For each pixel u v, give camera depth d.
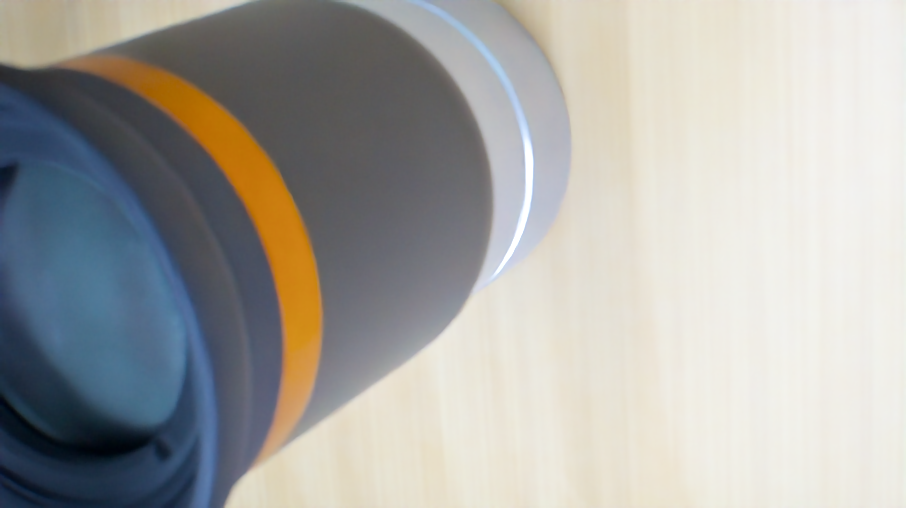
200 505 0.119
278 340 0.129
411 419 0.195
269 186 0.131
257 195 0.130
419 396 0.194
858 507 0.179
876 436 0.177
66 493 0.136
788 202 0.174
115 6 0.195
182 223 0.117
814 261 0.174
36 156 0.128
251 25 0.148
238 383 0.119
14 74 0.118
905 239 0.171
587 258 0.183
